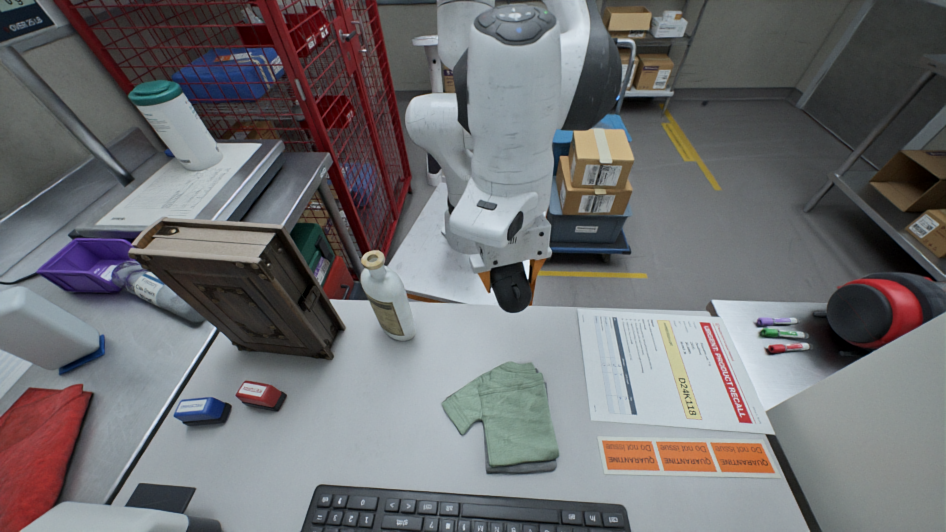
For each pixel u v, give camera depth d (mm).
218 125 1517
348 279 1376
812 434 499
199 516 481
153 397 617
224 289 485
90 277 739
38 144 928
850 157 1905
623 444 523
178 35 1272
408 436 542
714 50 2988
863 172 1986
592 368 605
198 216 824
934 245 1561
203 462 527
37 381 645
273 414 571
